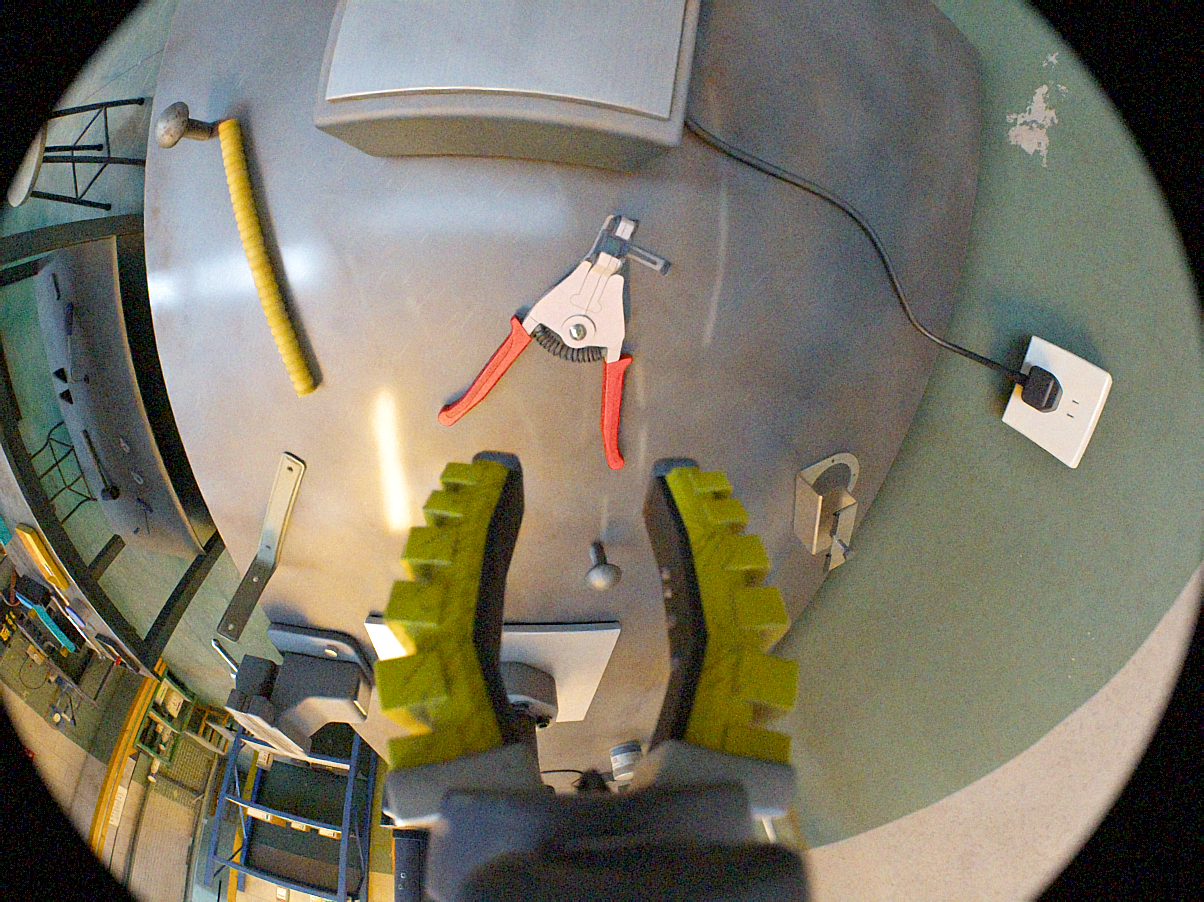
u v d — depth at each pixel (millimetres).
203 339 186
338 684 341
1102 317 107
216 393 209
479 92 101
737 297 244
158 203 123
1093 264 103
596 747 675
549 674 431
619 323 227
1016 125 123
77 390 560
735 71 158
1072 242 118
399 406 247
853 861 249
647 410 279
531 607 375
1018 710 153
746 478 331
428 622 59
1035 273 169
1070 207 106
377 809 1522
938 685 258
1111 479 111
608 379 247
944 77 137
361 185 169
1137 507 82
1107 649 83
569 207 200
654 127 119
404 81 90
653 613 415
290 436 240
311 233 176
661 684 531
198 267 160
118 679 1254
